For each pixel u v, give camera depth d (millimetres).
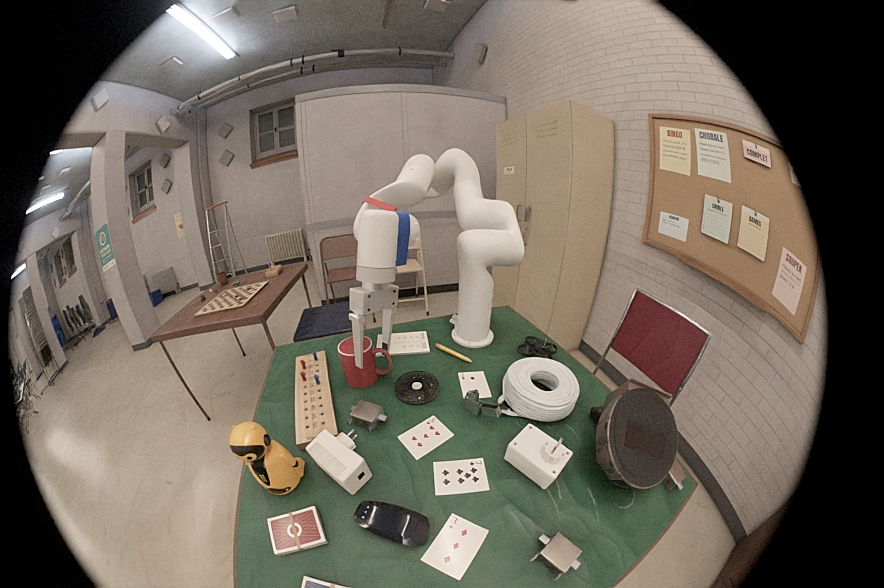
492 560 239
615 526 230
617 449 269
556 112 924
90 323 3109
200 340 2187
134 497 573
